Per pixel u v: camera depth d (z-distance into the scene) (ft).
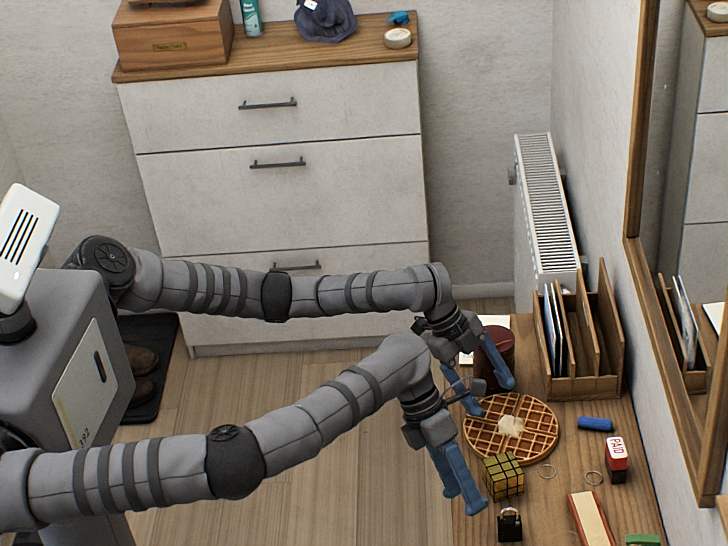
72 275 5.552
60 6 9.604
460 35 9.674
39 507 4.610
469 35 9.672
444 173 10.633
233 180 9.764
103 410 5.651
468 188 10.740
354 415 4.930
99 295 5.566
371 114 9.280
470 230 11.075
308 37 9.238
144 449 4.632
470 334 6.093
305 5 8.965
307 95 9.179
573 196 8.871
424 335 11.052
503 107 10.136
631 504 5.989
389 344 5.257
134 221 11.123
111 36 9.779
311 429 4.735
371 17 9.479
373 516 9.455
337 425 4.857
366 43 9.094
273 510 9.623
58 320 5.273
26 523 4.634
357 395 4.954
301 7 9.226
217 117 9.344
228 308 6.401
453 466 5.310
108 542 6.091
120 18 8.924
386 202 9.873
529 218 8.466
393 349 5.221
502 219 10.973
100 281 5.572
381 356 5.169
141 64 9.075
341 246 10.235
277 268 10.282
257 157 9.597
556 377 6.768
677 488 5.488
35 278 5.564
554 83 9.714
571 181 8.941
